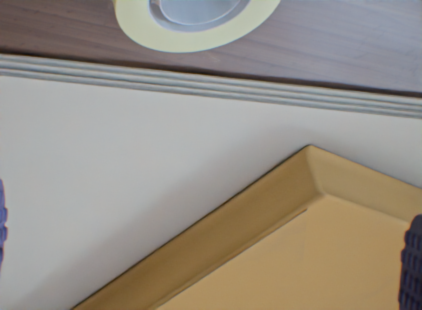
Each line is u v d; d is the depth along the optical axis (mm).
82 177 449
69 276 519
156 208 483
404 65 447
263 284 508
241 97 430
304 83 442
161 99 416
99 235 492
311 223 469
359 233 487
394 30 425
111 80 403
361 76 447
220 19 368
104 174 451
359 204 468
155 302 506
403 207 497
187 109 425
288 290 521
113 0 351
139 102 414
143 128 429
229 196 488
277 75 433
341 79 445
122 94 408
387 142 479
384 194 490
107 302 528
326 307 548
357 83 450
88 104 408
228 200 490
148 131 432
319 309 548
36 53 390
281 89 437
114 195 466
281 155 469
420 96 469
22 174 438
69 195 459
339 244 492
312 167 460
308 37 417
